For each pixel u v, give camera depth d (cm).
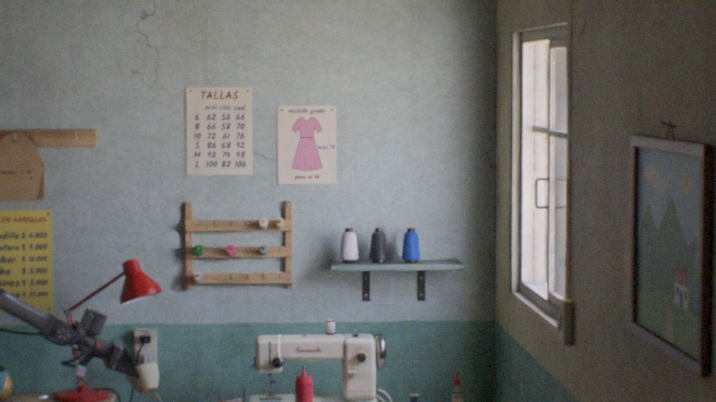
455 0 549.5
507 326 531.5
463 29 550.3
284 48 547.2
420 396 558.3
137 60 544.4
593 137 399.6
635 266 350.9
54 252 546.7
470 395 559.3
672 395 328.1
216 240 550.2
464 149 553.1
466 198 554.3
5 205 544.7
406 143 551.8
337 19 547.6
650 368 345.3
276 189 550.1
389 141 551.4
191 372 552.4
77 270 547.6
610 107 380.4
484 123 553.1
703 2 303.9
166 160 546.9
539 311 483.6
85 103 544.0
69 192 545.7
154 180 547.1
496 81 551.7
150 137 546.2
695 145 301.6
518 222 525.6
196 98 546.0
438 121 552.1
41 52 541.9
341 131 550.1
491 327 558.1
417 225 553.9
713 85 298.1
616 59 374.3
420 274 554.8
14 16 540.7
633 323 350.6
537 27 478.9
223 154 547.8
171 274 549.7
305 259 552.4
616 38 374.3
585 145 410.0
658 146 328.5
